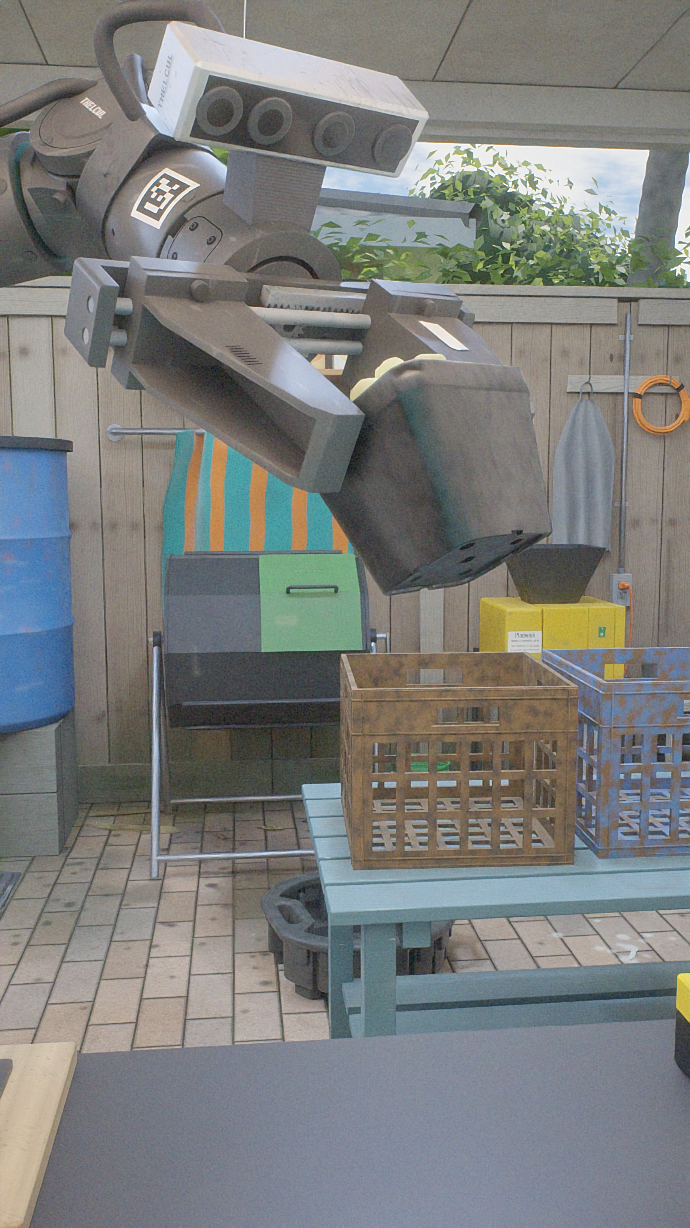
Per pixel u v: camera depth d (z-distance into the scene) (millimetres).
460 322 372
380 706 1476
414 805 1813
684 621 3858
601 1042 622
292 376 285
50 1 2799
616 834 1545
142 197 372
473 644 3779
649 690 1523
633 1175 501
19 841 3137
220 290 314
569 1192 489
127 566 3607
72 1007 2224
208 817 3522
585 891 1421
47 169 409
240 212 346
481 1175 502
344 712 1698
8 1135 511
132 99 370
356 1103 561
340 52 3129
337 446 280
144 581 3620
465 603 3757
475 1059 604
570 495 3710
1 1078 554
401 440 277
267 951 2493
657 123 3433
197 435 3508
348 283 366
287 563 3054
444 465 272
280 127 322
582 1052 611
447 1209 478
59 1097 545
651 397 3741
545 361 3684
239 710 3038
